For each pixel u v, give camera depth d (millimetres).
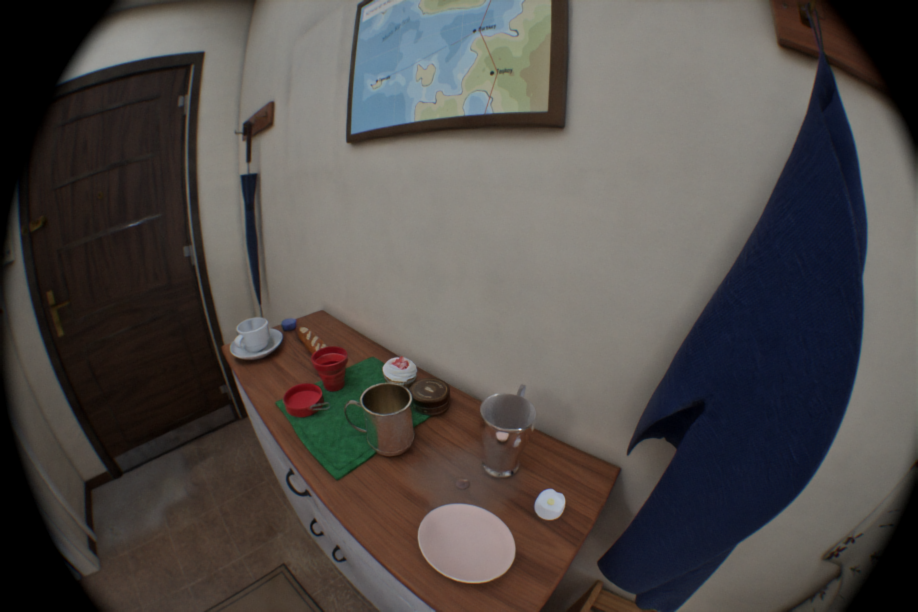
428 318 637
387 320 729
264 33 841
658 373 384
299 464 421
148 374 1115
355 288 781
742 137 234
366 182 641
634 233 357
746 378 241
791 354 199
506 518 376
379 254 679
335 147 682
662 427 392
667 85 266
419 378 659
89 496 657
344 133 646
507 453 408
